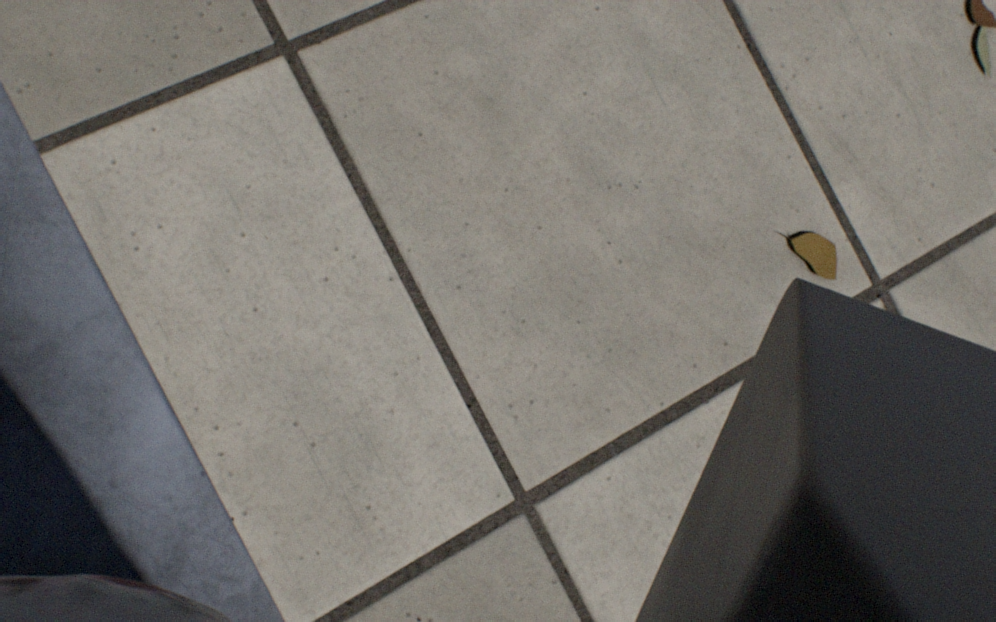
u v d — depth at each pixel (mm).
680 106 1373
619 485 1272
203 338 1167
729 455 79
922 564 52
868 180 1432
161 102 1196
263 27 1240
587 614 1239
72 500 294
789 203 1395
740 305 1353
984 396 70
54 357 298
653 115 1360
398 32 1283
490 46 1313
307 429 1183
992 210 1480
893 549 53
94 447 297
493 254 1273
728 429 84
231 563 303
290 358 1190
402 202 1252
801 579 55
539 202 1299
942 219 1455
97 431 298
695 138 1371
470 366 1244
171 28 1210
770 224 1382
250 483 1158
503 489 1233
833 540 53
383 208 1245
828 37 1449
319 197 1226
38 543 290
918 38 1489
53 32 1174
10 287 298
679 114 1370
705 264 1348
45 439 294
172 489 301
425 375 1228
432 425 1222
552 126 1319
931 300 1429
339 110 1248
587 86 1341
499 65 1312
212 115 1207
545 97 1323
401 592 1184
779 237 1383
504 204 1286
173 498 301
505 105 1306
